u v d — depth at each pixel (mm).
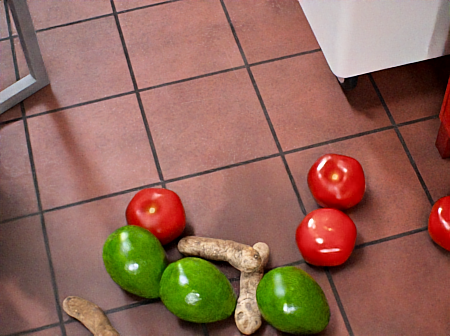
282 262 1300
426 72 1506
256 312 1214
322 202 1320
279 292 1160
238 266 1234
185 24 1589
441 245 1281
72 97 1497
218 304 1193
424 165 1393
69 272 1300
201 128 1449
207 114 1466
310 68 1518
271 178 1387
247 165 1403
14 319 1257
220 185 1383
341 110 1462
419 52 1363
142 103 1484
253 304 1222
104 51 1557
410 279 1276
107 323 1218
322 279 1281
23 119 1473
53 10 1623
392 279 1277
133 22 1596
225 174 1394
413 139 1423
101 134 1449
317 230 1259
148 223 1278
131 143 1436
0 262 1312
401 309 1248
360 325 1236
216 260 1281
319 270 1290
